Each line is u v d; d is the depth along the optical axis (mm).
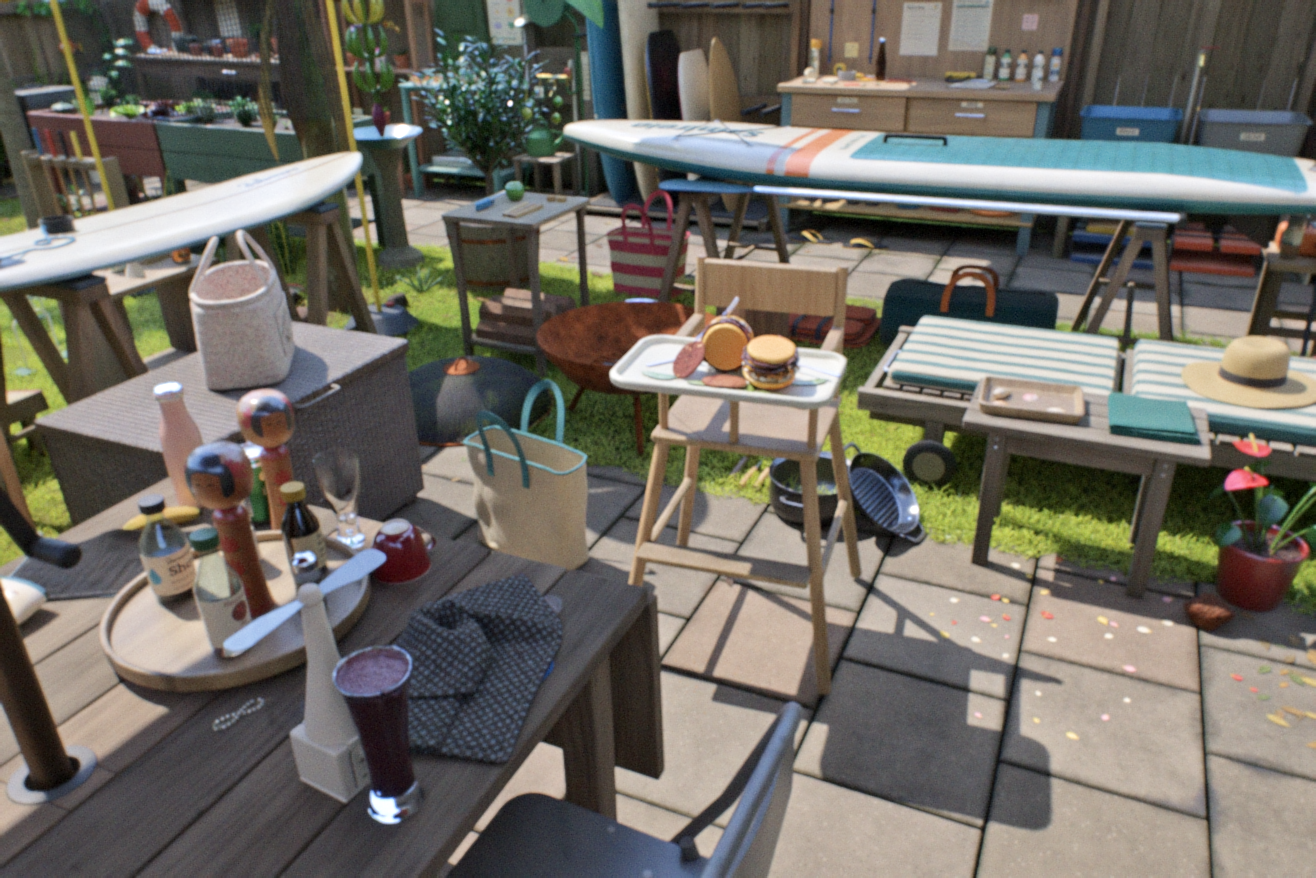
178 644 1266
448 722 1148
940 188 3629
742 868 993
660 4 5963
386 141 5113
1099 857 1881
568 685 1223
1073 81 5523
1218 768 2079
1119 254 5390
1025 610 2577
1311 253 3818
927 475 3127
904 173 3669
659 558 2243
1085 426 2551
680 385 1958
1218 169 3440
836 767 2092
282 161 5202
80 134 5707
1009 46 5603
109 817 1049
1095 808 1986
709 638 2490
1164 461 2437
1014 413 2589
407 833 1022
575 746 1450
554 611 1360
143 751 1135
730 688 2320
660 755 1583
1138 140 5085
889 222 6239
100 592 1412
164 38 8114
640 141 4186
